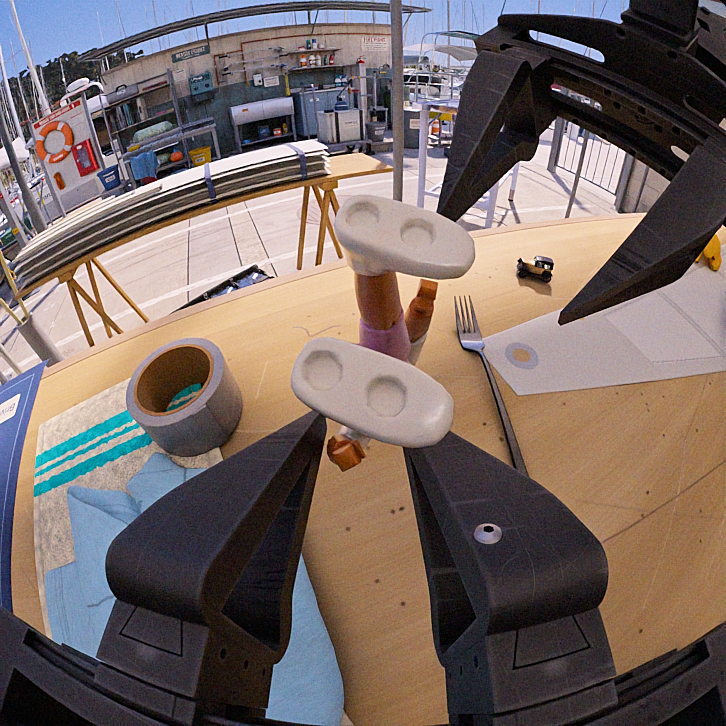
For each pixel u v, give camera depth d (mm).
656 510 195
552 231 510
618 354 312
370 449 261
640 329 339
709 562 149
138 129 3737
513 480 57
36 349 1225
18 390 318
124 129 3612
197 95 3641
